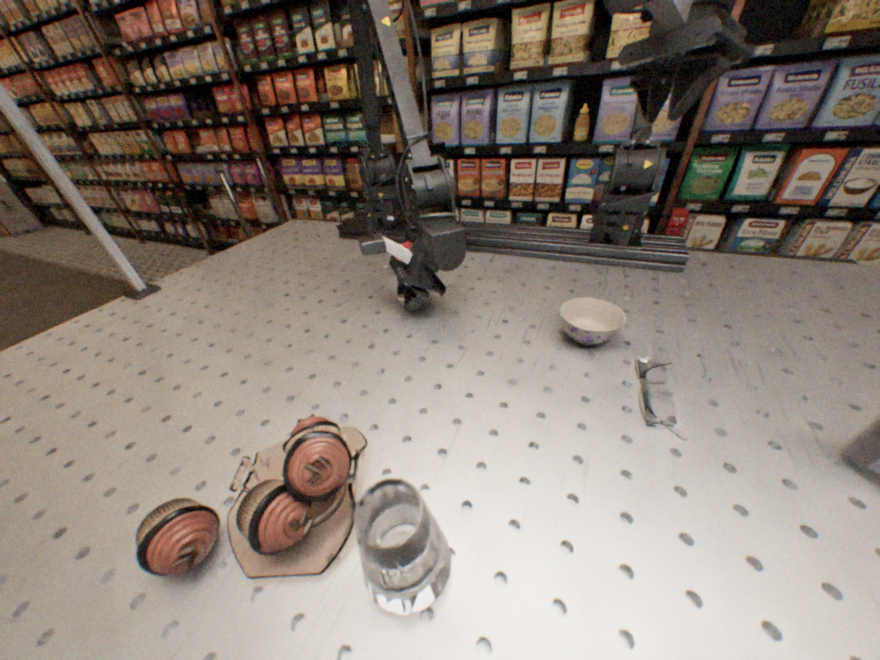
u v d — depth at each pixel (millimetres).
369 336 609
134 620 293
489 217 2020
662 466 367
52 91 3148
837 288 620
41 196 4565
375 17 524
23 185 4719
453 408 457
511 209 1991
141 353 623
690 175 1512
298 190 2526
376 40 540
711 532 312
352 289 762
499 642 262
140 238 3936
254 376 544
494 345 559
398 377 515
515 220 1967
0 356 654
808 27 1246
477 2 1457
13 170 4446
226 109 2368
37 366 616
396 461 398
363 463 400
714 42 339
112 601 306
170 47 2393
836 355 479
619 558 301
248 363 573
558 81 1552
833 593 275
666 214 1570
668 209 1555
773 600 269
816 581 277
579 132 1613
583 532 320
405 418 449
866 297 583
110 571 328
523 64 1518
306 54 1911
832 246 1441
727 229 1684
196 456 427
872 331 513
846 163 1285
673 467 365
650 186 648
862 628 252
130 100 2651
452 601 286
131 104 2661
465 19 1693
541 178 1772
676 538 310
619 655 251
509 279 741
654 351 516
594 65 1417
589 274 730
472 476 375
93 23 2430
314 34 1900
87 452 446
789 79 1240
